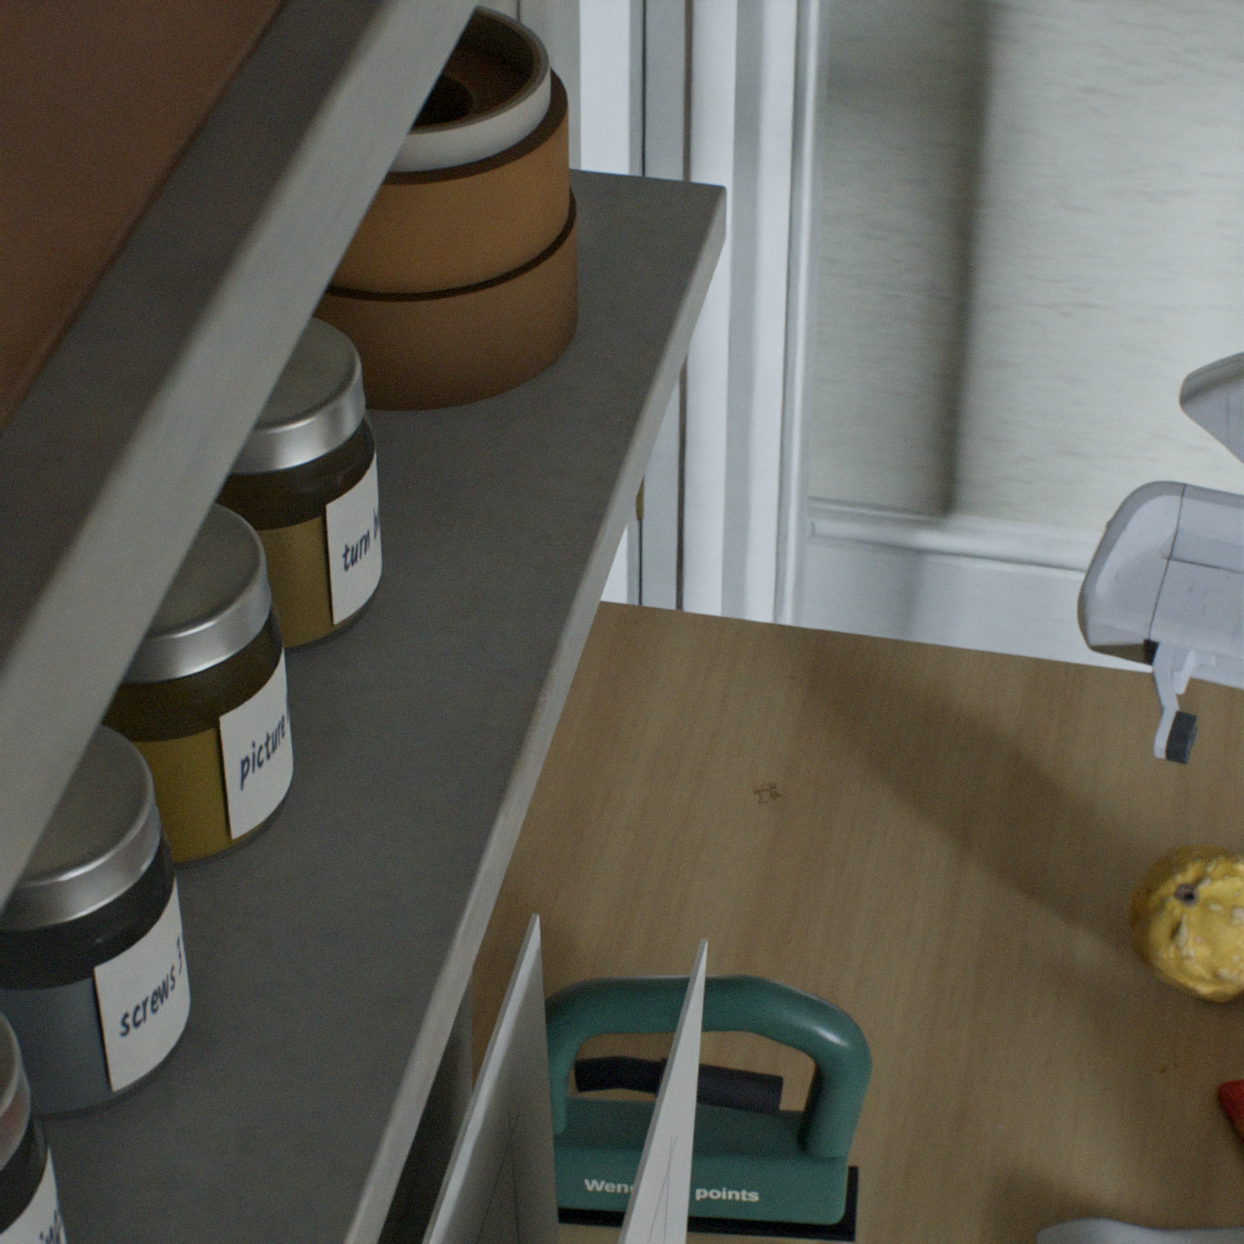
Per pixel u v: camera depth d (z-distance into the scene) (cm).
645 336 96.8
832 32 257.8
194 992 74.8
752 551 280.8
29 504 30.9
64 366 32.7
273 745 77.3
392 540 88.7
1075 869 141.4
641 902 139.7
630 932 138.2
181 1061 73.0
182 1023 72.3
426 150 89.7
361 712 82.9
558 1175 123.7
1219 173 258.2
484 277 92.1
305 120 36.8
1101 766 146.9
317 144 36.6
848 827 143.6
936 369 275.8
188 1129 71.4
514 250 92.3
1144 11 250.7
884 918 138.9
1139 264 265.1
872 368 277.2
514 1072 99.5
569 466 91.5
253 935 76.3
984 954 137.1
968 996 135.1
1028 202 263.7
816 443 283.3
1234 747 147.9
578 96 156.2
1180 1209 125.7
